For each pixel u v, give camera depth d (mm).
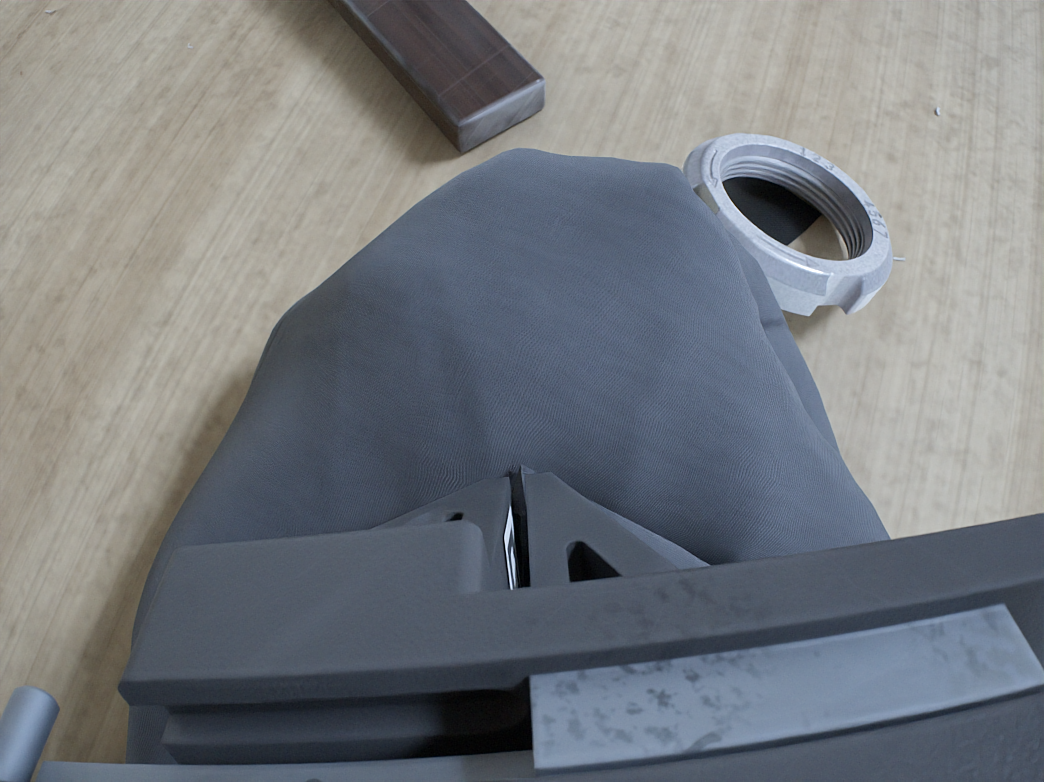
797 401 127
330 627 60
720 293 123
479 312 119
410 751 63
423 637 58
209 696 58
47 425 196
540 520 105
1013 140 206
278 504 128
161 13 254
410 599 61
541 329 117
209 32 247
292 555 67
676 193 123
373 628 59
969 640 53
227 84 236
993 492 170
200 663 58
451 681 57
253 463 132
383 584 63
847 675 52
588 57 227
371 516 125
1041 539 56
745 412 119
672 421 118
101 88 242
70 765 59
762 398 121
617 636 56
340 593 63
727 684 54
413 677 56
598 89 222
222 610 63
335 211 213
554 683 56
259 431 136
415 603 61
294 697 58
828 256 196
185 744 63
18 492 190
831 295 171
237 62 239
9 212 226
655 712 52
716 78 221
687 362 119
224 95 234
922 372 183
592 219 124
